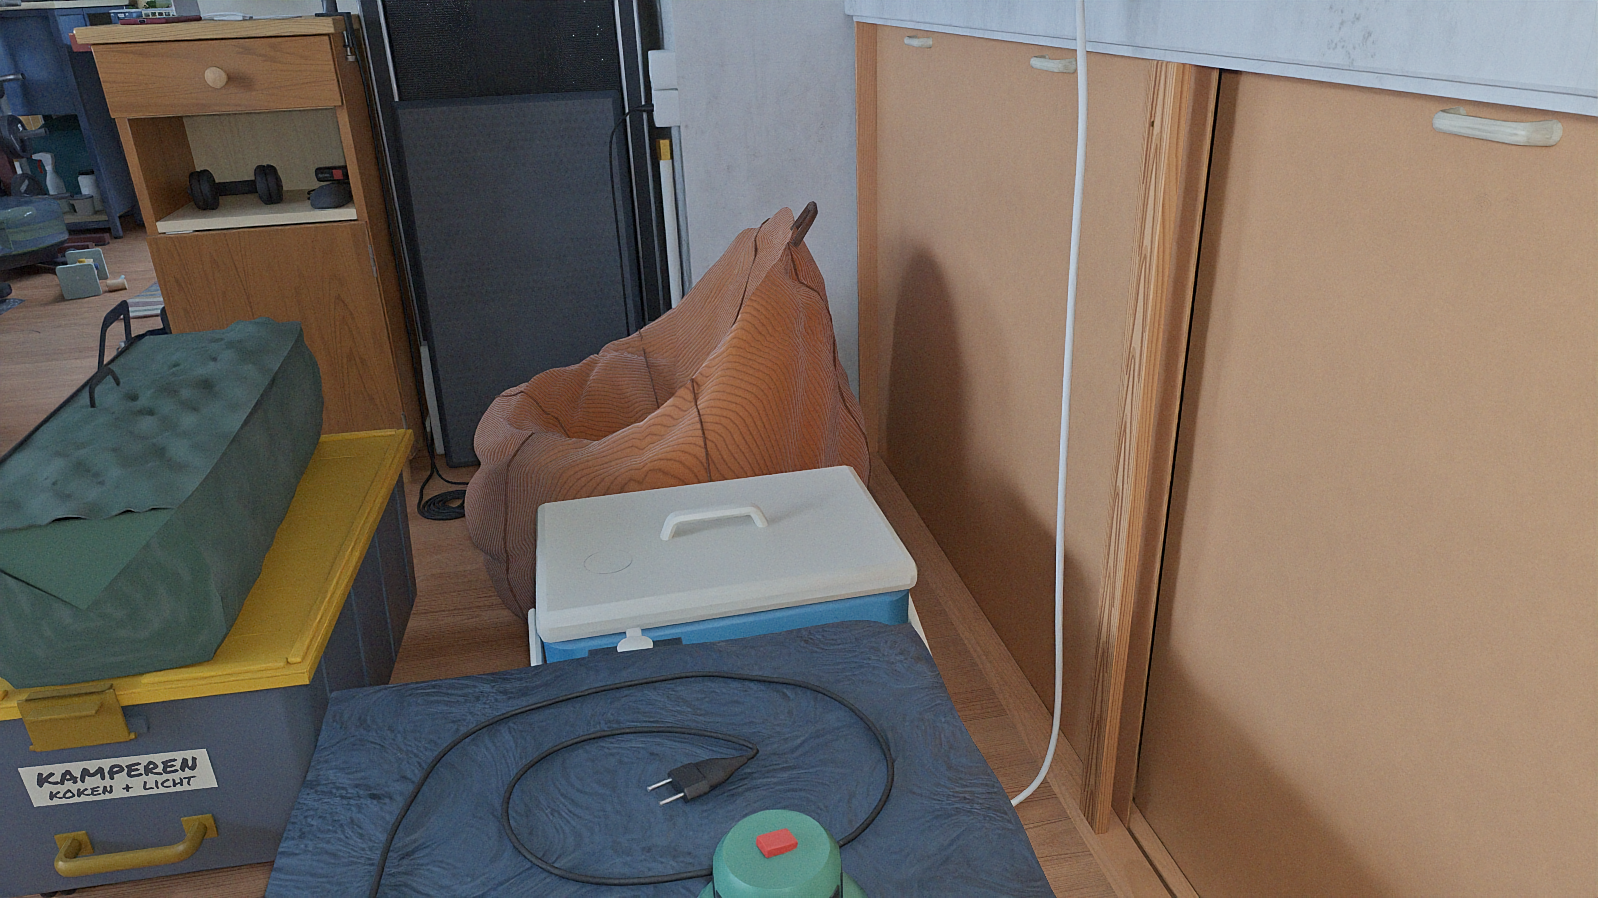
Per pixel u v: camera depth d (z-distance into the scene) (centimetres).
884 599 112.3
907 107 172.7
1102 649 112.7
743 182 196.0
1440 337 71.2
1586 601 62.4
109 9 451.8
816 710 88.1
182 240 182.1
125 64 170.3
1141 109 100.5
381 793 80.4
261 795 109.5
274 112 202.2
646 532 119.4
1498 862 71.2
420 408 208.8
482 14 196.3
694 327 181.4
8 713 98.9
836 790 79.2
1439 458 72.4
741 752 83.4
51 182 439.7
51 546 94.5
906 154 176.1
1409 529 75.9
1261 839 99.1
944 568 174.7
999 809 77.1
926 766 81.1
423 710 89.5
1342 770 86.3
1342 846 87.4
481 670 153.5
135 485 98.0
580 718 87.9
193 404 117.4
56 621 96.4
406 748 85.2
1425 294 72.0
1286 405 88.3
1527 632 66.8
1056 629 115.1
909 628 101.0
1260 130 87.7
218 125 201.2
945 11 136.8
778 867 58.4
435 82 199.2
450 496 204.6
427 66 197.8
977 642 155.2
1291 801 93.7
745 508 118.4
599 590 108.3
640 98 206.8
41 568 94.8
